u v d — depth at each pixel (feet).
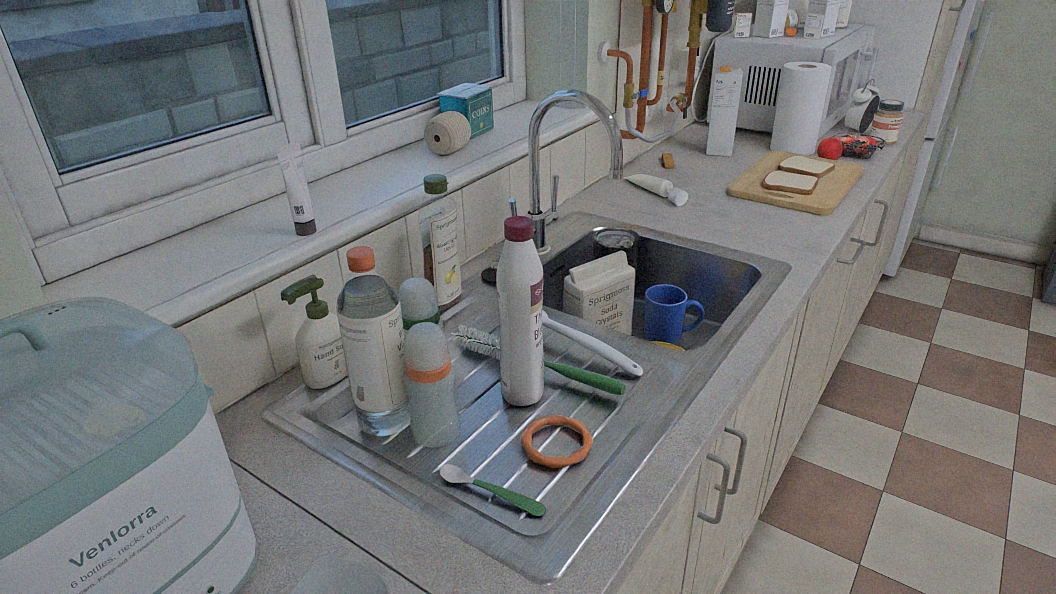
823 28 6.245
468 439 2.936
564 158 5.039
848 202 5.064
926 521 6.123
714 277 4.445
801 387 5.518
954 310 9.178
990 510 6.214
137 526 1.852
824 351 6.141
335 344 3.183
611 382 3.117
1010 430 7.123
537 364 3.019
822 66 5.747
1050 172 9.701
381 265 3.738
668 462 2.780
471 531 2.484
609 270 3.912
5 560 1.588
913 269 10.197
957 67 8.325
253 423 3.052
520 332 2.912
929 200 10.772
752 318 3.690
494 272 4.143
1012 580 5.581
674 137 6.532
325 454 2.854
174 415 1.879
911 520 6.137
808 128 5.856
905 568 5.704
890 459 6.801
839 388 7.793
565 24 4.945
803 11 6.592
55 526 1.659
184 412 1.914
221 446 2.140
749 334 3.575
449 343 3.592
